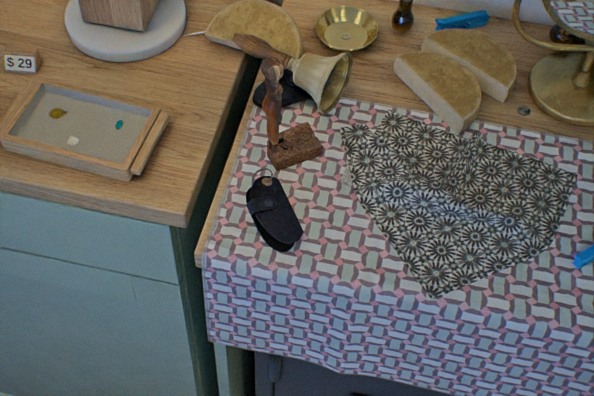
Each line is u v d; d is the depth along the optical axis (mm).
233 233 943
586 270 923
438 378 1023
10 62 1090
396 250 932
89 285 1158
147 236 1017
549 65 1104
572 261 930
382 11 1186
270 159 1007
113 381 1446
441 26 1151
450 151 1024
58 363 1438
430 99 1061
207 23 1163
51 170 996
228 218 957
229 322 1030
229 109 1096
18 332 1369
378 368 1040
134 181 988
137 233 1017
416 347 974
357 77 1104
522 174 1004
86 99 1051
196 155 1015
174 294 1121
